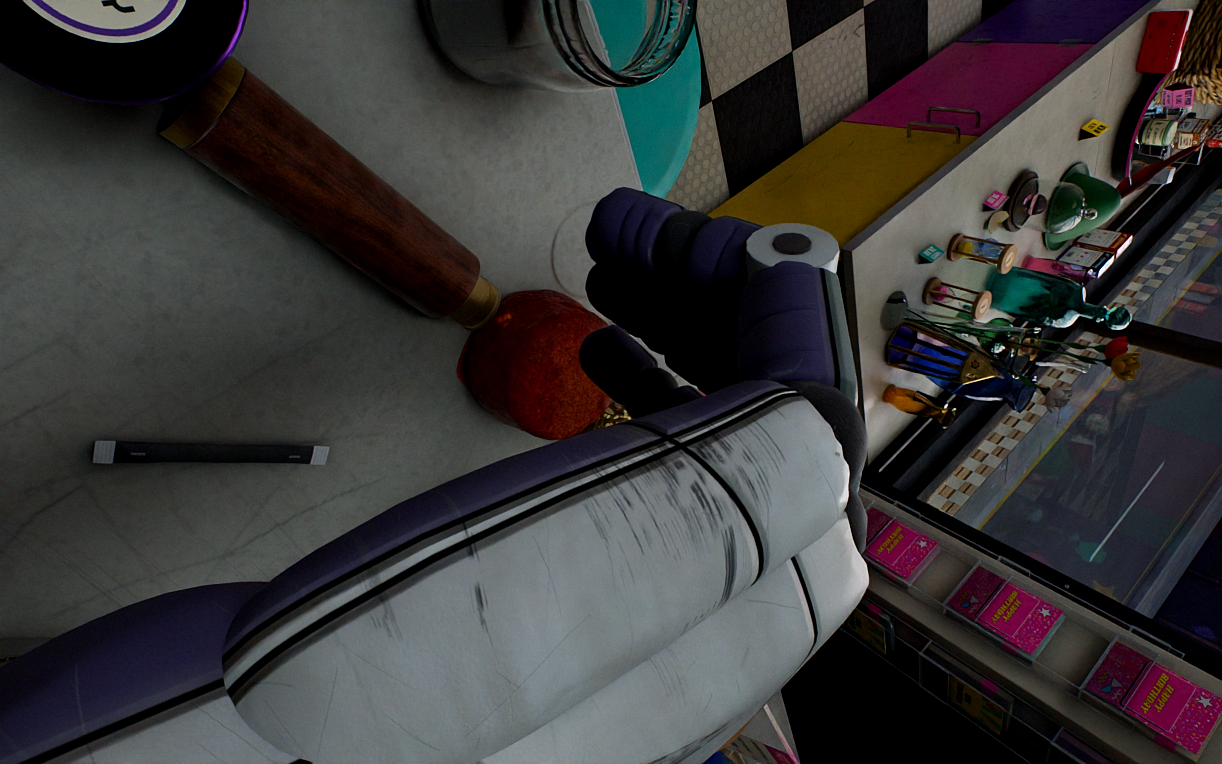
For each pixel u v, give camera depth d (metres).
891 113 1.882
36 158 0.290
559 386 0.429
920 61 2.164
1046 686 1.157
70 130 0.293
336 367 0.402
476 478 0.067
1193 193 2.623
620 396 0.165
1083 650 1.182
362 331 0.404
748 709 0.083
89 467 0.343
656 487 0.067
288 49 0.331
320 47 0.339
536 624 0.059
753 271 0.105
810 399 0.080
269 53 0.327
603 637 0.062
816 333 0.089
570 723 0.066
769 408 0.075
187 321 0.346
